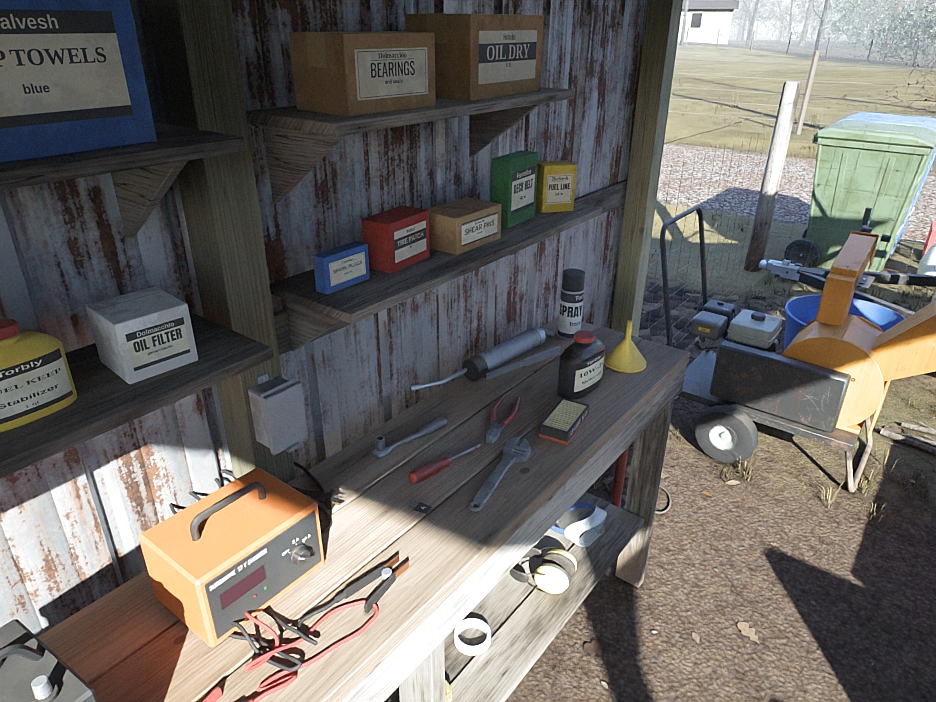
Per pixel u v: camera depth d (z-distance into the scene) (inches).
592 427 59.81
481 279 74.67
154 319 35.32
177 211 44.43
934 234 202.15
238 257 43.49
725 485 107.61
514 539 49.50
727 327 118.58
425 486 52.09
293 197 51.19
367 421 65.54
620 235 101.88
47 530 42.70
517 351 70.55
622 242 100.39
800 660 78.23
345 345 60.02
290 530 40.49
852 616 84.06
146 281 43.46
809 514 101.45
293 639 39.16
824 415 102.97
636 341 75.95
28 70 27.37
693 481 108.53
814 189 191.27
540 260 84.19
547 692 74.22
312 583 43.06
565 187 67.09
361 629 39.56
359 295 47.12
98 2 28.84
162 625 40.00
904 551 94.49
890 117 203.62
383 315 63.43
